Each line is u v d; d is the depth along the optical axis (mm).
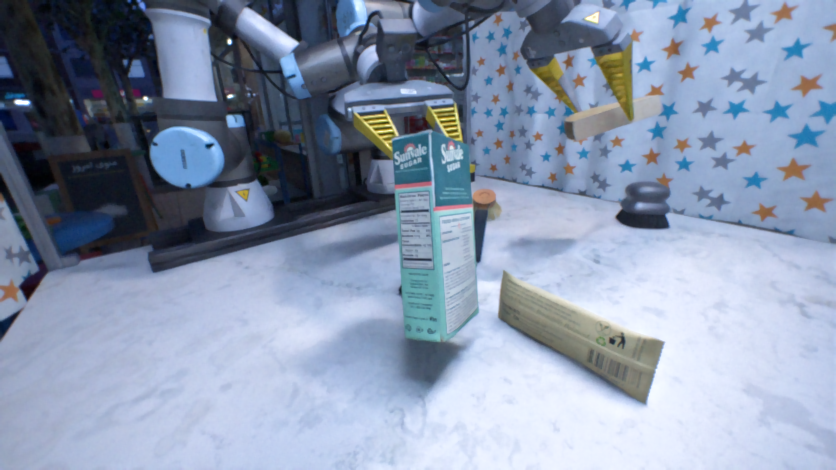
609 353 292
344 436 267
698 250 541
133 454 262
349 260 568
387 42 382
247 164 637
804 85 537
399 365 336
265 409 295
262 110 4895
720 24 588
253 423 282
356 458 250
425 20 587
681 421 266
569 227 660
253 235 636
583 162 854
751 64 573
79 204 2466
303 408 294
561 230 648
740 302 407
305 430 274
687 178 677
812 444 244
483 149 1108
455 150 306
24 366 361
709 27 600
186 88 467
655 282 458
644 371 276
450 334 279
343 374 329
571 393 295
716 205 655
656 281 460
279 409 294
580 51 786
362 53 464
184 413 295
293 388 315
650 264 506
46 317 449
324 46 485
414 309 281
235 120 611
